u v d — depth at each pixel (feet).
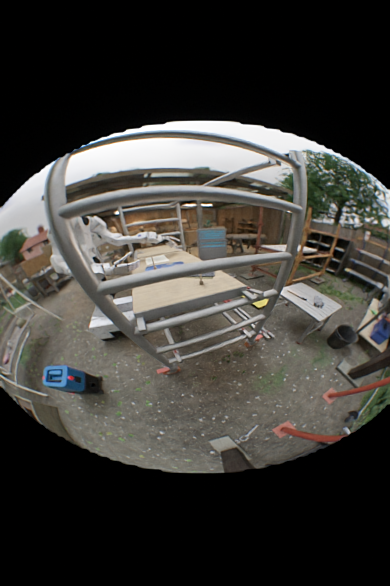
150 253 4.072
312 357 3.157
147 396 2.473
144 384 2.811
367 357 2.371
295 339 3.918
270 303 2.274
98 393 2.282
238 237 12.263
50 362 2.804
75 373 1.933
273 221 12.503
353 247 6.553
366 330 2.852
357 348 2.891
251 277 7.935
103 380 2.733
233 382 2.870
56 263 1.606
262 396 2.371
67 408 1.359
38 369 2.280
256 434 1.308
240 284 1.929
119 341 4.169
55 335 4.118
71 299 6.952
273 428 1.377
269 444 0.864
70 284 9.356
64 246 0.551
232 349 3.872
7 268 10.629
